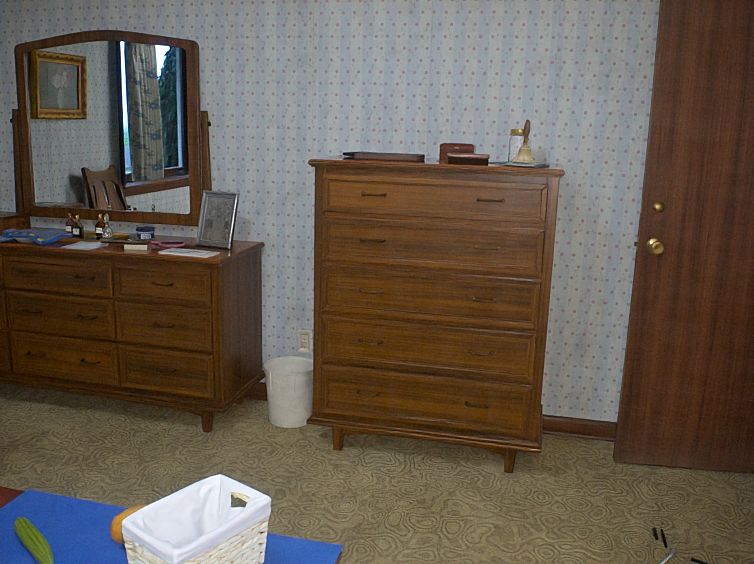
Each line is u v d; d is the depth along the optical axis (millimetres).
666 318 2760
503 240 2608
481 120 3002
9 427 3096
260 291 3365
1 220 3249
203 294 2946
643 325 2783
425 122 3059
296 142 3213
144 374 3098
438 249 2672
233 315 3081
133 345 3084
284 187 3272
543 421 3204
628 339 2806
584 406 3157
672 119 2601
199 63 3242
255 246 3226
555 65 2886
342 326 2829
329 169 2720
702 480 2791
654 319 2770
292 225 3302
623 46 2809
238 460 2876
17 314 3196
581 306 3067
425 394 2807
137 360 3091
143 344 3083
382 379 2837
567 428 3184
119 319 3062
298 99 3169
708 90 2556
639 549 2318
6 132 3562
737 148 2580
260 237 3352
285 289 3378
